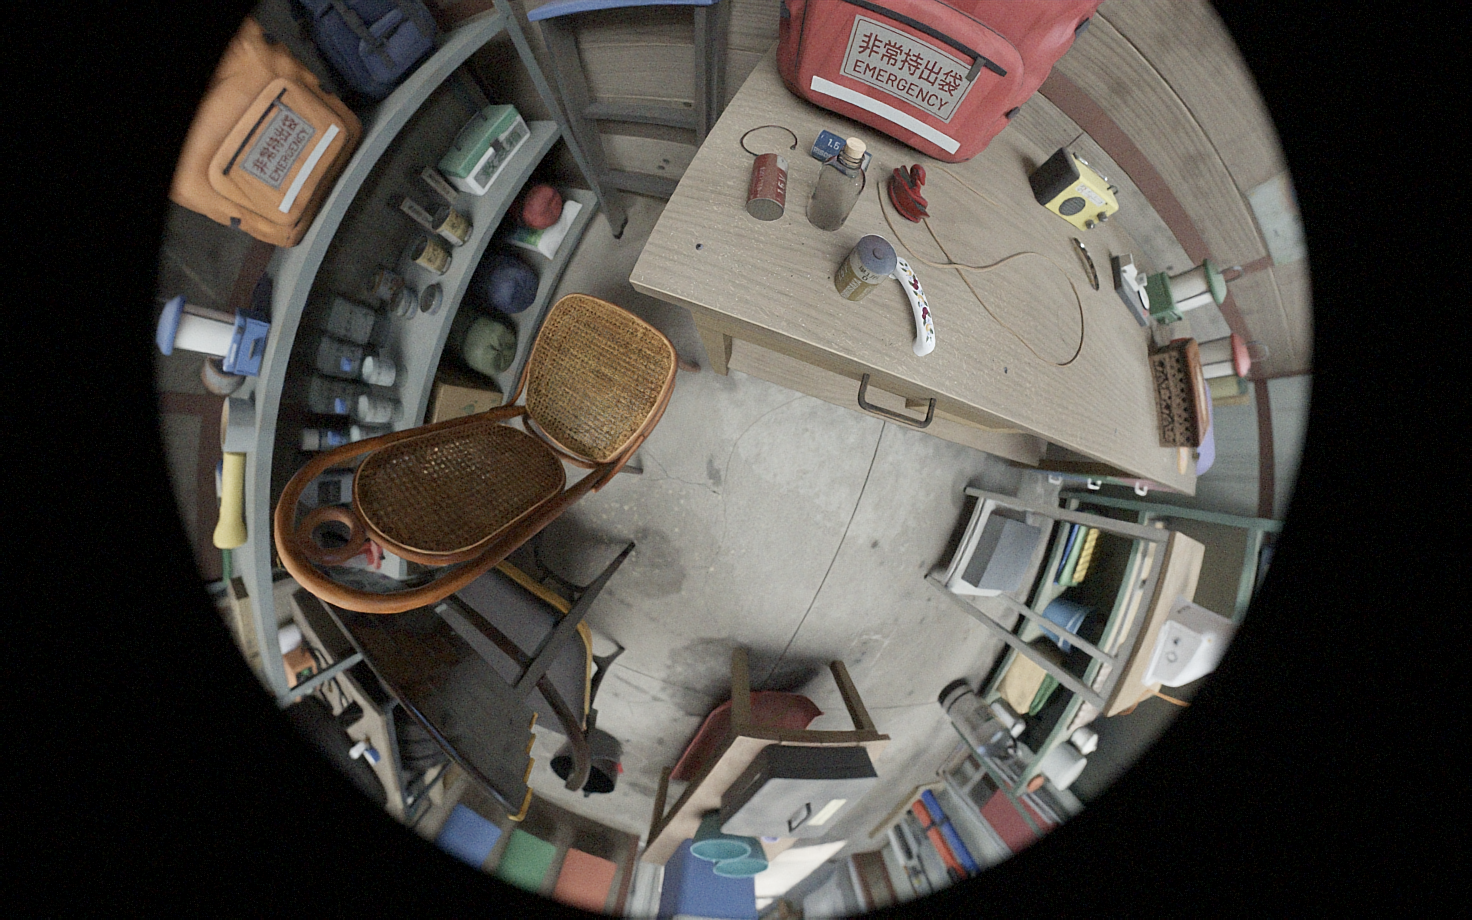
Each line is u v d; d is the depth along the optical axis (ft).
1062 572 2.195
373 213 1.570
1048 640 1.956
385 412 1.465
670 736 2.138
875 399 2.823
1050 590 2.269
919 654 2.491
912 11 0.437
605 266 3.738
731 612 2.804
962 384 0.824
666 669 2.538
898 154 1.028
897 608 2.743
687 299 0.877
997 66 0.433
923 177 0.802
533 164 2.278
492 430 1.579
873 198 0.967
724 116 1.051
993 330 0.865
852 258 0.736
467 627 1.236
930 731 1.934
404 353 1.807
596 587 2.123
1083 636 1.438
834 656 2.588
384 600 0.335
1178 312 0.706
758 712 2.314
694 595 2.859
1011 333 0.864
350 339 1.390
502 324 2.857
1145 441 0.723
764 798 0.739
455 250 2.025
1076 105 0.756
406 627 0.474
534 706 1.076
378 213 1.630
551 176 3.925
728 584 2.903
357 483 0.557
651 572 2.921
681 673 2.527
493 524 0.956
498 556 0.828
